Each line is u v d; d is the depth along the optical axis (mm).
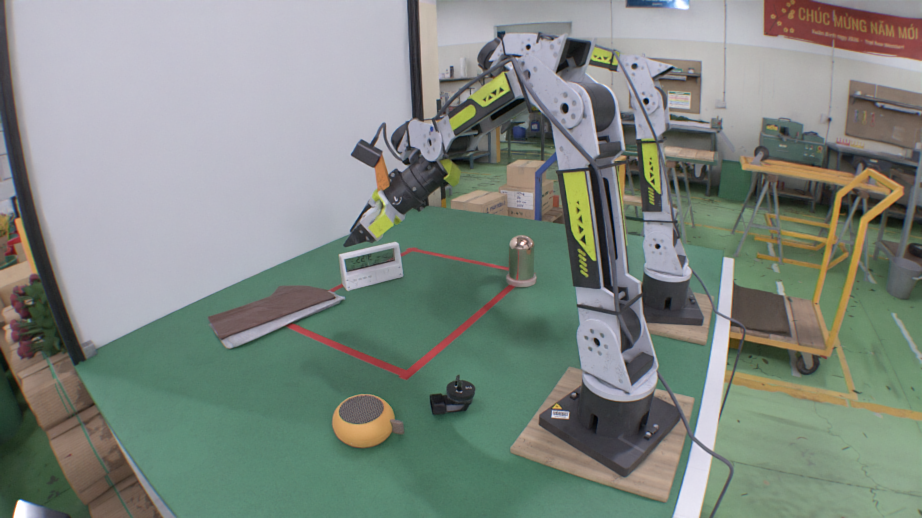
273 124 1060
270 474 494
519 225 1401
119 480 943
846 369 1807
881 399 1551
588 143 446
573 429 536
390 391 661
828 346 1676
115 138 716
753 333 1868
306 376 694
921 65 3582
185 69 815
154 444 518
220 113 922
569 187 475
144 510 912
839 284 2715
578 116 439
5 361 1869
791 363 1930
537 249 1201
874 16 3695
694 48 5192
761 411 1648
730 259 1102
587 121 439
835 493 1167
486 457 531
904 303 2350
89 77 634
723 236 3755
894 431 1351
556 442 536
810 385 1749
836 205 1867
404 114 1490
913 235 3737
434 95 3934
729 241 3629
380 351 764
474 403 631
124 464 956
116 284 772
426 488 486
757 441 1492
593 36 5834
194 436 544
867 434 1381
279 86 1047
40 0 500
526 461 522
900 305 2331
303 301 920
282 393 650
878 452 1277
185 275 921
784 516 1143
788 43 4500
